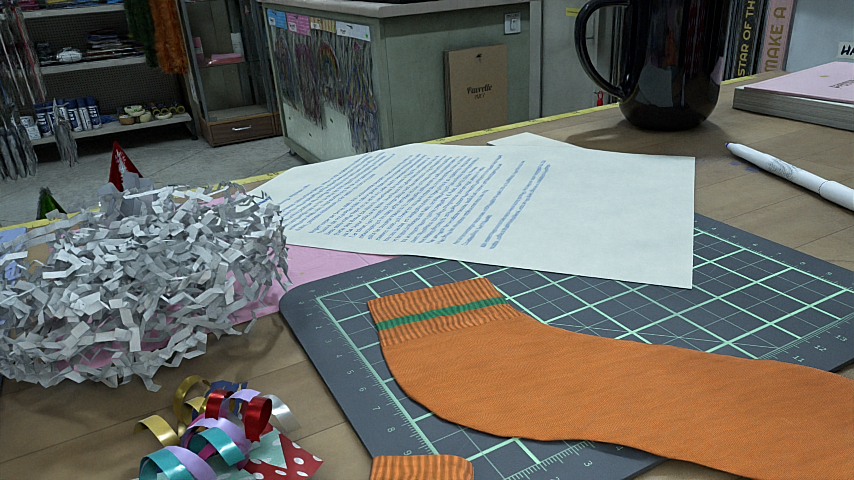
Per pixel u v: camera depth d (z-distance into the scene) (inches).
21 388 9.92
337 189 17.51
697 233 13.35
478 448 7.97
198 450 7.57
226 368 10.07
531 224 14.22
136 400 9.46
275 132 163.45
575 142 20.41
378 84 91.42
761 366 9.00
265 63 156.37
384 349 10.00
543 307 10.99
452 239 13.79
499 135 21.73
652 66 19.79
